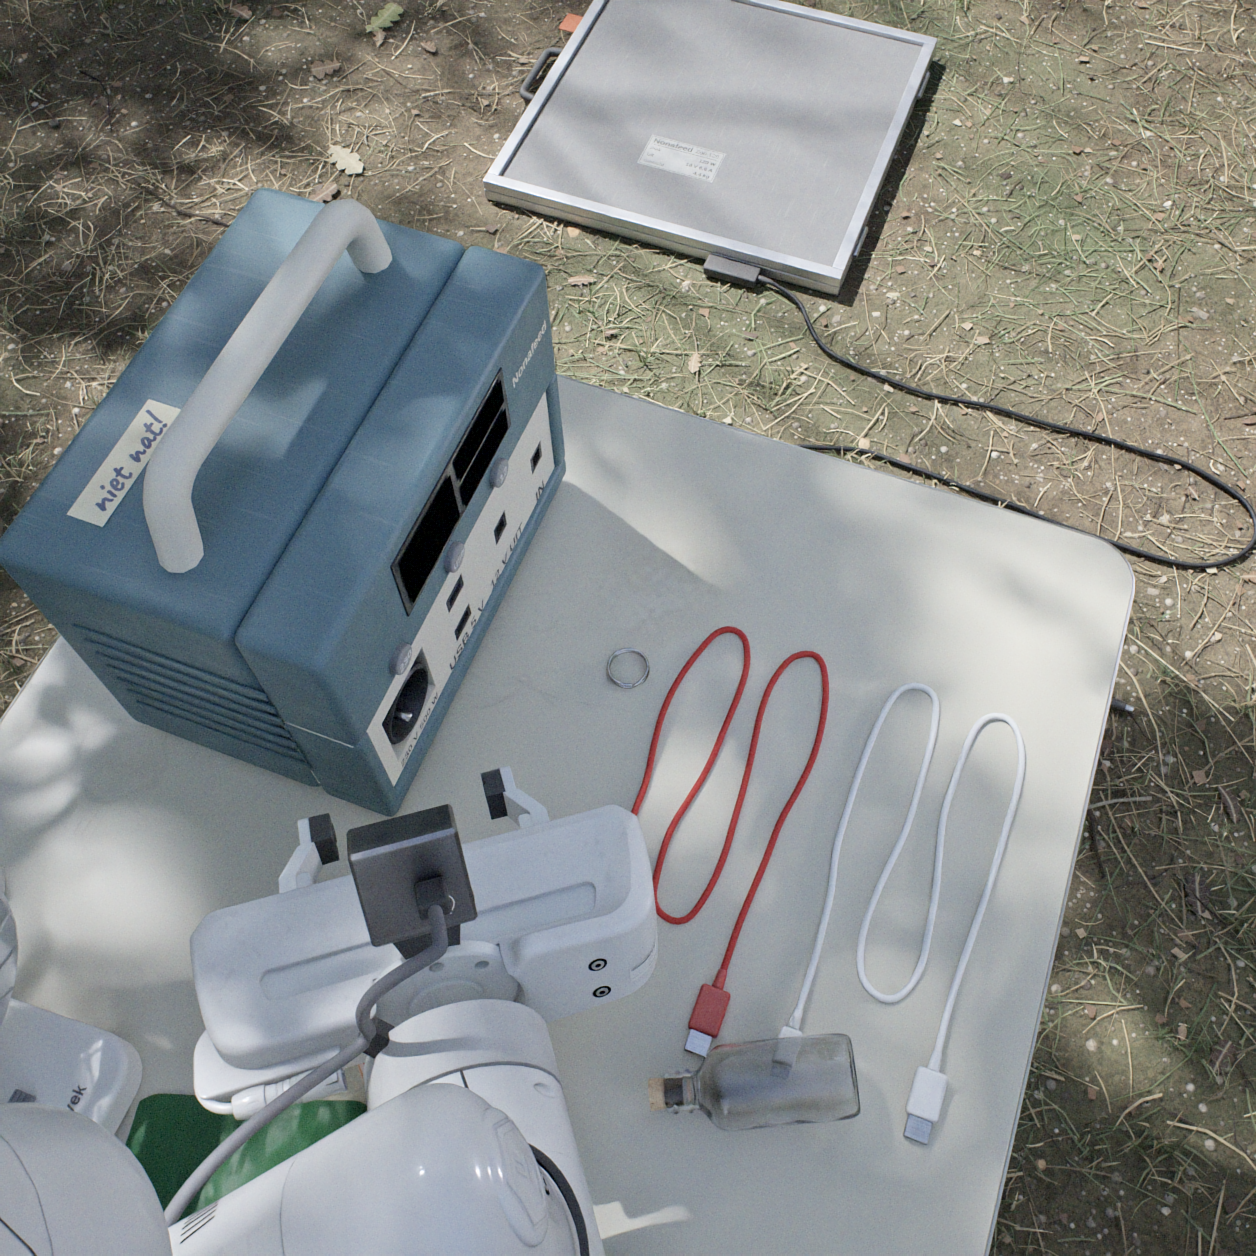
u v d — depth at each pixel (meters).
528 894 0.547
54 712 0.738
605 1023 0.653
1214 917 1.392
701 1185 0.616
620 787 0.715
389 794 0.673
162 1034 0.651
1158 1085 1.308
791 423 1.718
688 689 0.745
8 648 1.550
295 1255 0.361
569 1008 0.548
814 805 0.710
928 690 0.740
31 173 1.950
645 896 0.536
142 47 2.092
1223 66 2.066
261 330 0.563
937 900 0.681
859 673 0.750
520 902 0.547
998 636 0.761
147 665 0.615
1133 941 1.376
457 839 0.485
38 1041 0.624
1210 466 1.682
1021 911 0.681
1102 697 0.742
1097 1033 1.333
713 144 1.933
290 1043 0.505
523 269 0.648
